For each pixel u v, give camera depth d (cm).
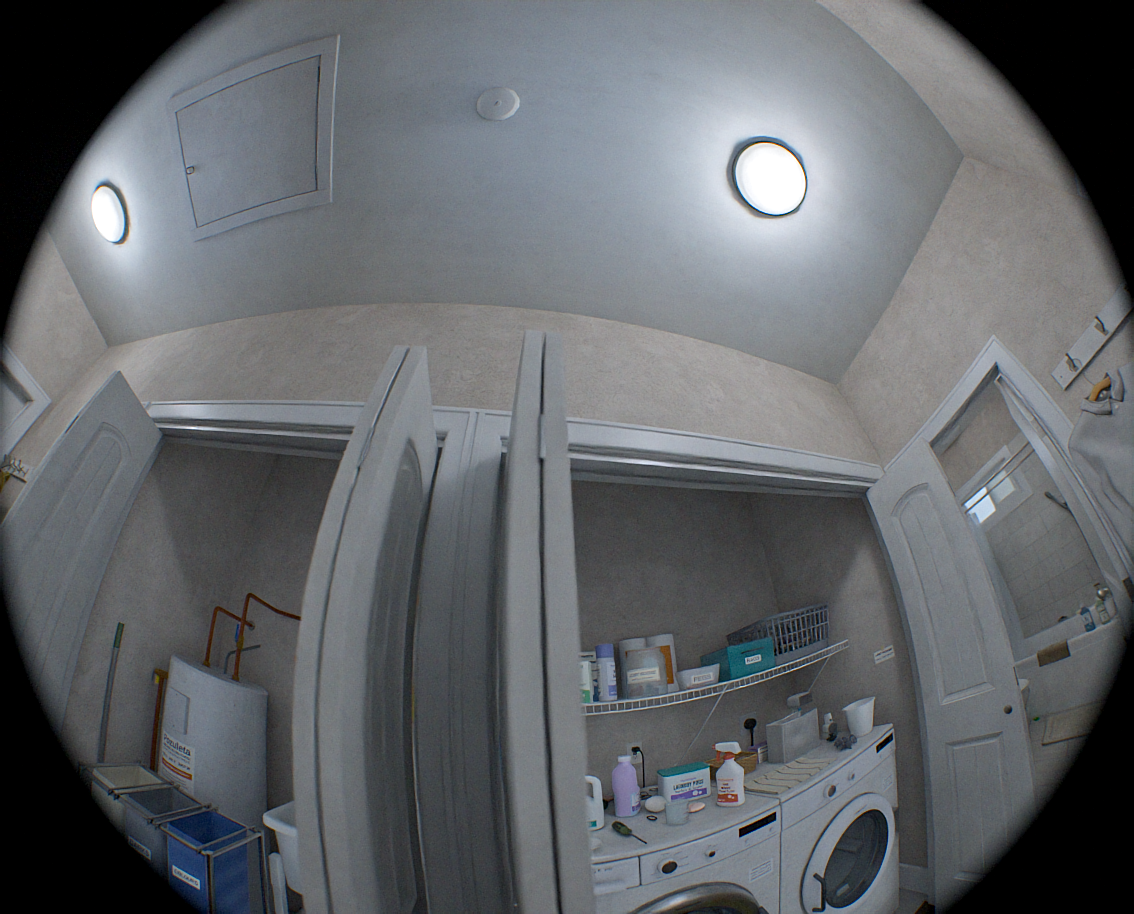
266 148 47.6
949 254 64.9
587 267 116.2
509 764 24.9
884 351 120.9
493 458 81.8
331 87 39.6
